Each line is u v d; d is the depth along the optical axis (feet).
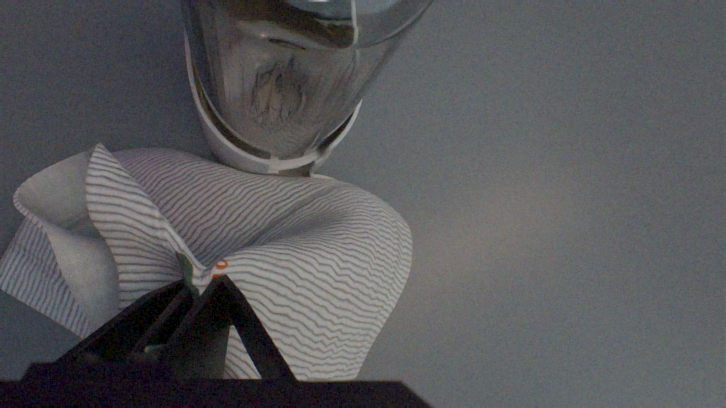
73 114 0.899
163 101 0.938
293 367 0.580
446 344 1.011
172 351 0.344
